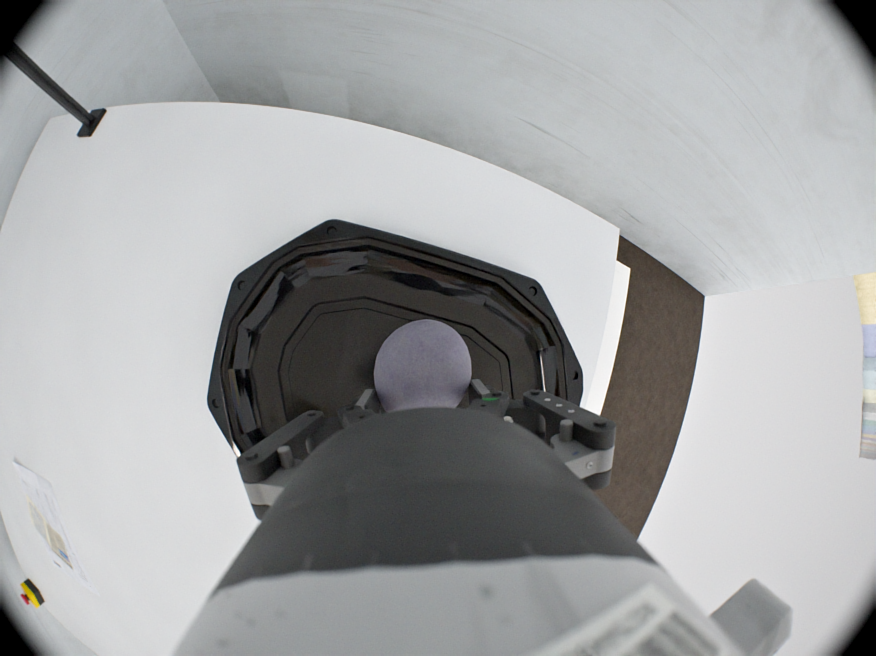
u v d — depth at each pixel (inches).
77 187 8.52
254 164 11.12
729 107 14.42
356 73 28.48
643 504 47.15
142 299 9.96
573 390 12.11
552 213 13.53
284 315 11.11
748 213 24.75
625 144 27.33
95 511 8.30
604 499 45.20
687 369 49.64
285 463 3.72
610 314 14.07
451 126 35.77
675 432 48.79
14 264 6.70
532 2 14.63
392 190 12.22
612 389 45.61
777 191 18.28
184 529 9.82
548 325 12.14
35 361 7.63
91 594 6.63
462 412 2.28
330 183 11.76
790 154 13.03
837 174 9.14
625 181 33.55
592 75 20.29
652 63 15.52
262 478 3.33
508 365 12.81
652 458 47.46
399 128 38.81
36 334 7.72
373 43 23.25
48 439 7.62
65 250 8.50
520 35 18.73
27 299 7.39
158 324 10.15
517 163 39.54
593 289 13.79
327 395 11.42
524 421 5.41
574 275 13.61
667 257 45.96
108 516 8.57
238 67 26.71
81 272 8.93
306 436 4.61
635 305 47.03
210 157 10.67
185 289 10.47
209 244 10.72
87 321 9.06
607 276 13.99
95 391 9.08
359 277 11.66
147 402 9.87
